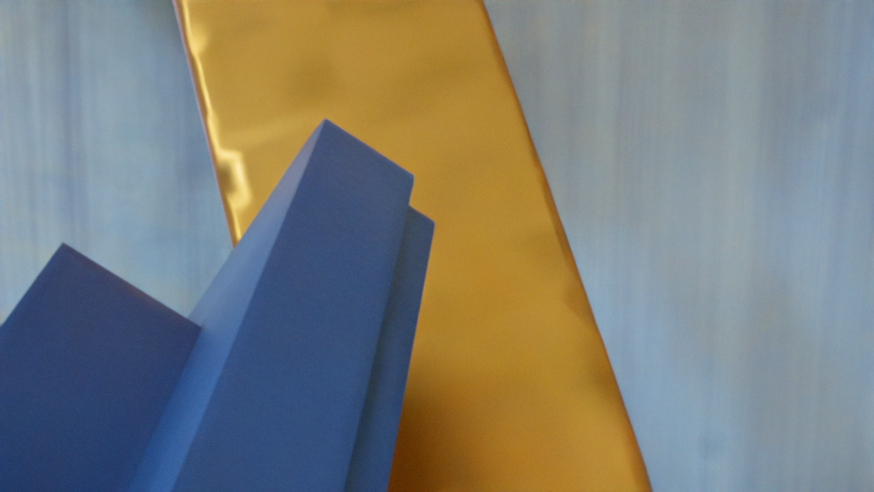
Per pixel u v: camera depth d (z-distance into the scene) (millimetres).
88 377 67
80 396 66
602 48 304
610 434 89
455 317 93
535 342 92
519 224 96
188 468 51
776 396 325
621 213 312
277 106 101
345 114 100
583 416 89
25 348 66
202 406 55
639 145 309
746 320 321
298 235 69
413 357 92
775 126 312
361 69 102
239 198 98
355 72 102
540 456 88
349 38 104
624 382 320
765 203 315
